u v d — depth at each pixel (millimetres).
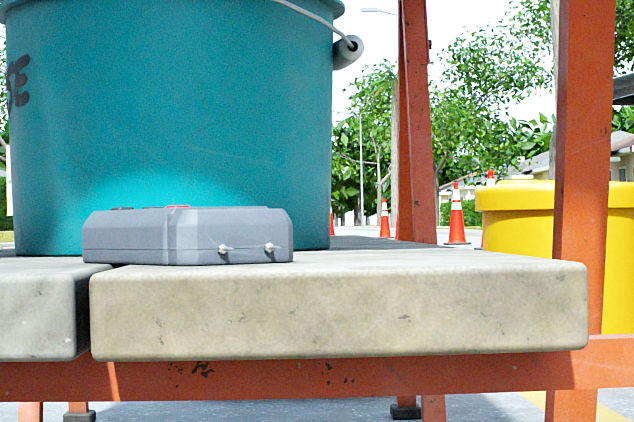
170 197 821
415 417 2179
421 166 1866
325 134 903
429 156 1871
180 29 819
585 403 887
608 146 839
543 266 516
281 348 511
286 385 572
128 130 820
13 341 512
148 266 588
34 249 858
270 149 847
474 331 514
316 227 889
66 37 830
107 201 824
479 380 575
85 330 539
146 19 817
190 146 822
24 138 862
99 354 509
